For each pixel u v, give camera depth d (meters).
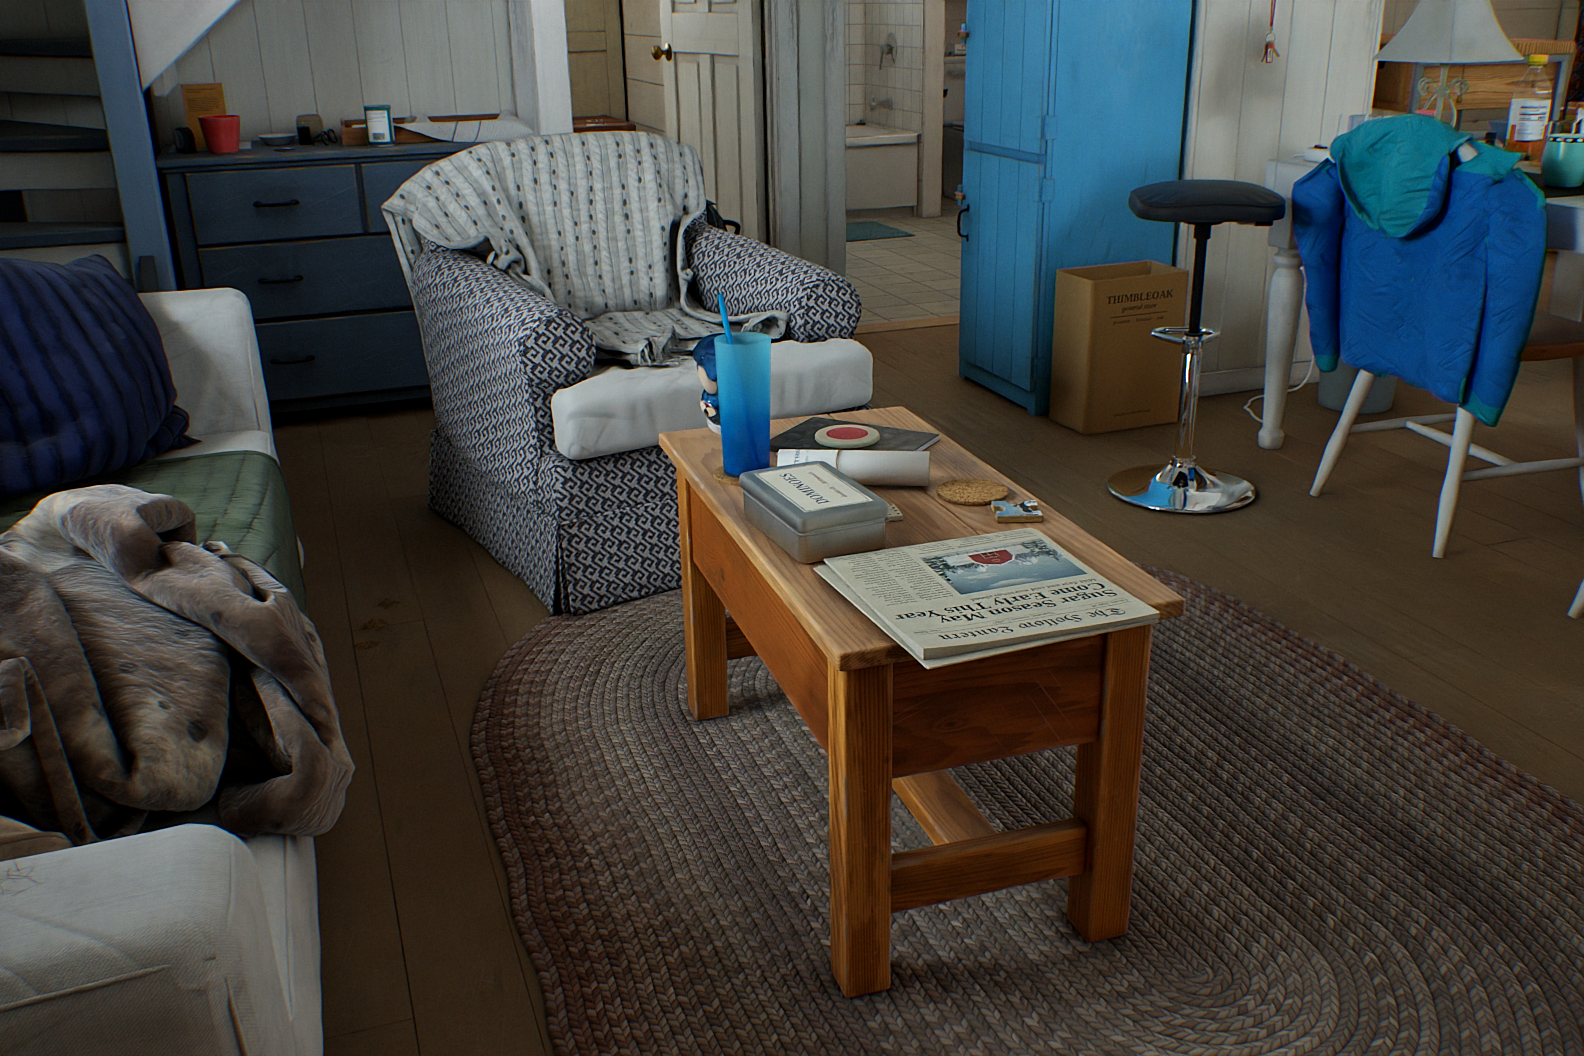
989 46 4.019
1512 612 2.780
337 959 1.845
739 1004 1.737
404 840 2.103
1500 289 2.757
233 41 4.157
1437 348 2.936
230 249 3.913
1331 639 2.681
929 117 7.483
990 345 4.266
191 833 0.935
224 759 1.340
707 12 5.033
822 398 2.984
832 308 3.064
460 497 3.285
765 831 2.091
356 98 4.319
